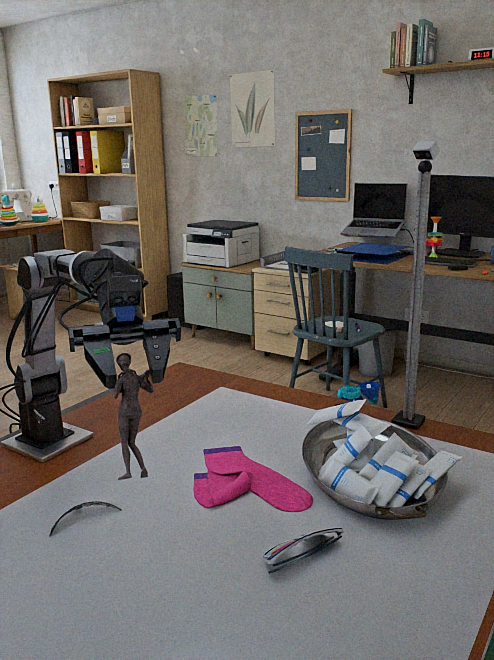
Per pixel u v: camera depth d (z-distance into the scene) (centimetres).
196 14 415.1
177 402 149.2
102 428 135.9
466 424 295.7
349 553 92.7
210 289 412.7
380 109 358.0
